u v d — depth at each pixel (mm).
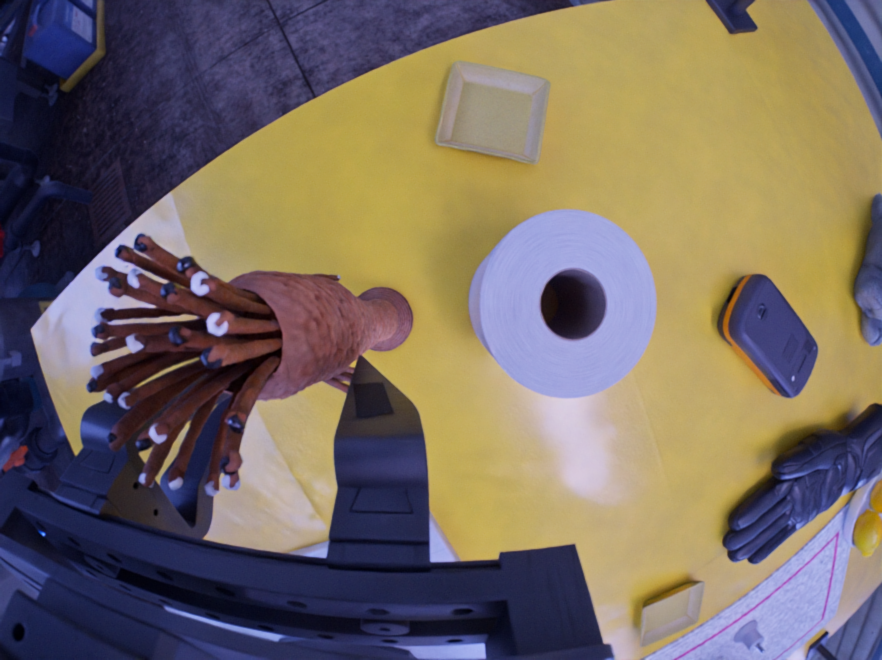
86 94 988
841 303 304
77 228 1034
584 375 208
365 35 1000
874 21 213
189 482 95
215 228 298
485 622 67
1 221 797
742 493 319
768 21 277
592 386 209
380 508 67
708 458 315
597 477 315
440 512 316
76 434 312
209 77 1002
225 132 1020
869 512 295
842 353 309
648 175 296
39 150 1001
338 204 297
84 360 306
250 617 61
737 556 299
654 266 302
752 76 286
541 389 209
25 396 721
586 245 203
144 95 1000
